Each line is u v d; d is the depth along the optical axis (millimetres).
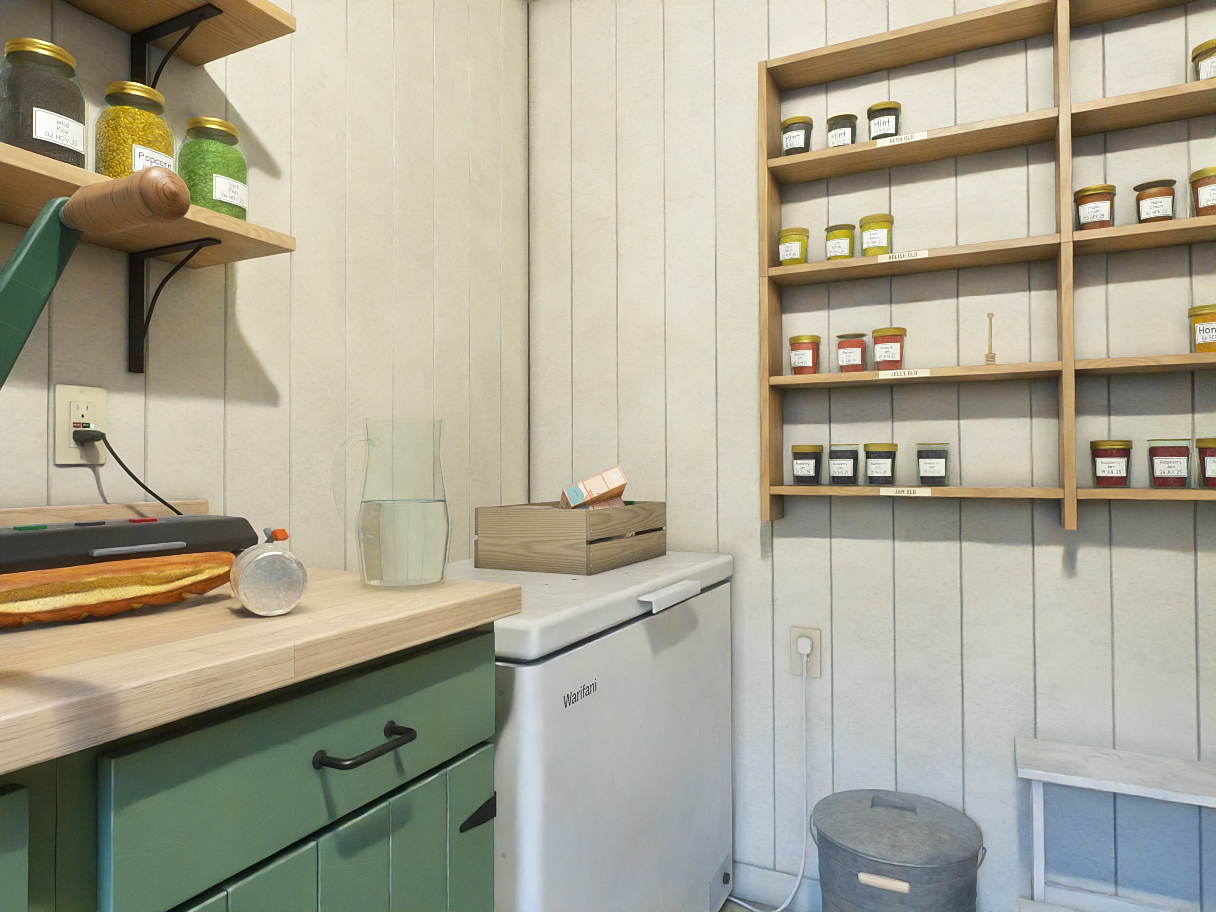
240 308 1379
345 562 1596
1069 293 1512
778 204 1878
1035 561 1652
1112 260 1598
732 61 1969
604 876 1275
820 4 1872
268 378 1430
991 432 1692
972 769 1699
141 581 803
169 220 440
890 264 1684
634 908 1378
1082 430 1617
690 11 2022
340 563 1581
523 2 2225
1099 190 1520
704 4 2005
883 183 1801
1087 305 1616
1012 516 1672
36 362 1084
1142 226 1462
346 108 1613
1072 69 1634
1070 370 1510
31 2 1084
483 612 938
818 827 1553
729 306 1963
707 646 1739
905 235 1778
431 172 1852
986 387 1698
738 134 1959
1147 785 1374
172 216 438
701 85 2005
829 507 1846
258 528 1407
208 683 611
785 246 1798
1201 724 1520
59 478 1109
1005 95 1690
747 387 1939
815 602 1856
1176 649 1540
